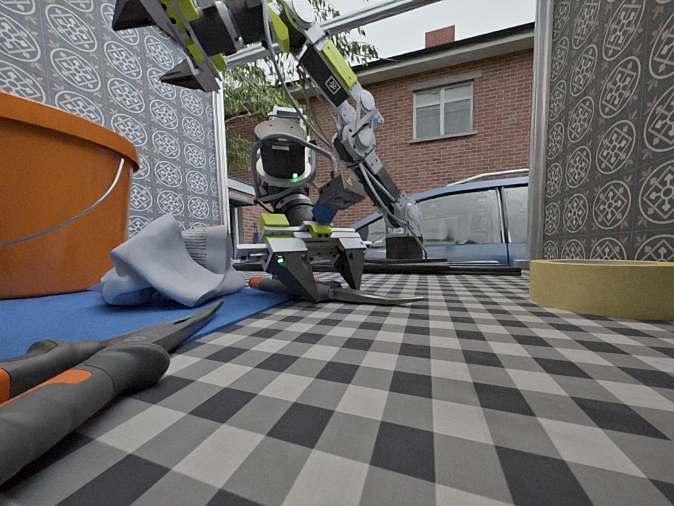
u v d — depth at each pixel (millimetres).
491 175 1573
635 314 205
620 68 383
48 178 322
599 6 431
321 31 444
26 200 310
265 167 299
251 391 109
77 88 577
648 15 335
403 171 5177
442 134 4964
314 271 659
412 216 623
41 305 282
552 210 587
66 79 560
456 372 123
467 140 4774
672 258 300
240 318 216
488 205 1551
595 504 60
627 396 102
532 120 635
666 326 186
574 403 98
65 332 185
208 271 295
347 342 165
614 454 74
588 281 220
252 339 173
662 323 194
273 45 833
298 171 306
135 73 692
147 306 268
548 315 220
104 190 380
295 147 273
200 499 62
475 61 4629
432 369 126
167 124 778
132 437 83
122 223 422
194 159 869
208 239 297
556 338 166
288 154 268
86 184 356
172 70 425
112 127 642
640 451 75
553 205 583
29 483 67
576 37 497
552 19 590
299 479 67
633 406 95
